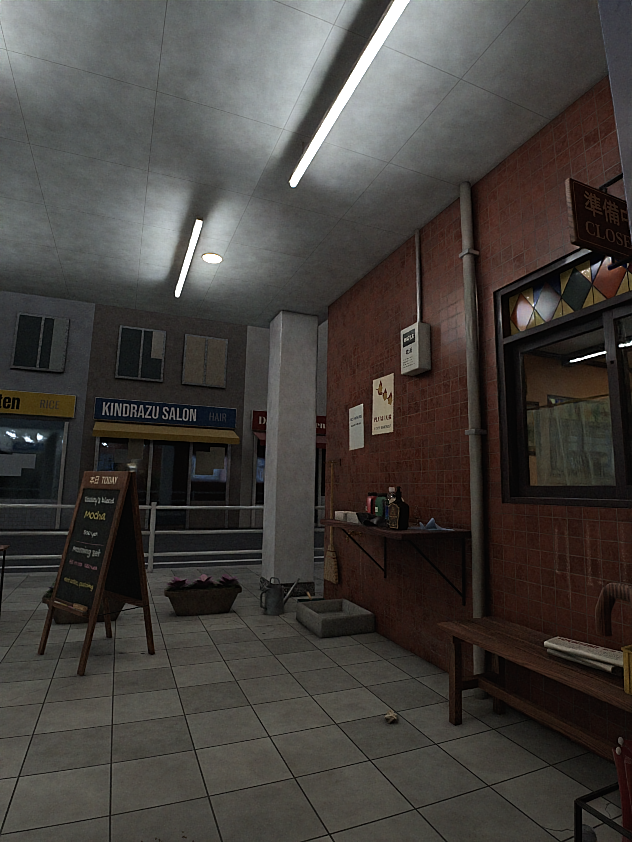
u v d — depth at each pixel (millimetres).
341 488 3975
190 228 3179
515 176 2353
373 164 2509
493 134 2260
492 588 2300
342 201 2851
